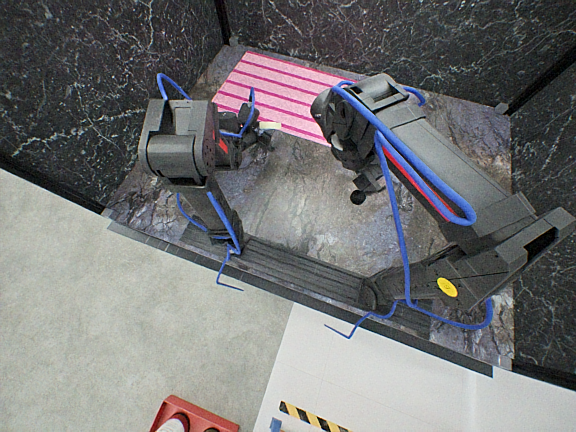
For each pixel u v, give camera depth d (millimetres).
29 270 1542
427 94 934
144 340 1390
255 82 945
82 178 635
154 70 741
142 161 296
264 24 932
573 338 478
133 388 1298
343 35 868
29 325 1416
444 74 867
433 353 585
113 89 637
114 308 1457
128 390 1294
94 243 1618
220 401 1279
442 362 1361
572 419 1263
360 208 735
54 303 1465
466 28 730
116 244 1616
